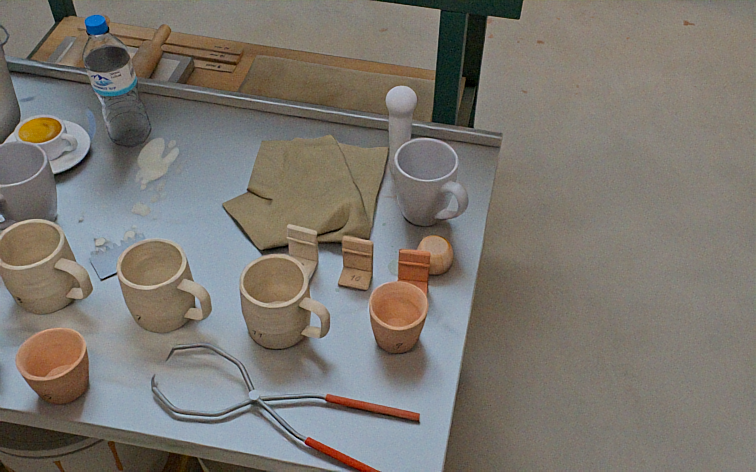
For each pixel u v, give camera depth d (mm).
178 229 1193
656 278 1963
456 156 1152
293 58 2065
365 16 2622
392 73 2035
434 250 1134
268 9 2633
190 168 1274
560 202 2116
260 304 996
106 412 1003
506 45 2540
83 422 995
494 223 2064
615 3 2693
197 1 2650
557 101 2374
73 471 1323
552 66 2478
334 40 2538
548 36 2574
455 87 1430
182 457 1518
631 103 2374
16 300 1076
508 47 2534
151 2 2640
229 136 1323
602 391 1762
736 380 1789
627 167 2204
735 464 1666
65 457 1279
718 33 2595
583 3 2690
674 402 1750
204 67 2028
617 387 1769
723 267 1990
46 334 999
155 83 1371
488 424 1705
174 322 1063
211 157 1291
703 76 2458
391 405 1016
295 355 1060
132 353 1055
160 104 1369
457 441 1678
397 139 1214
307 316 1045
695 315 1897
